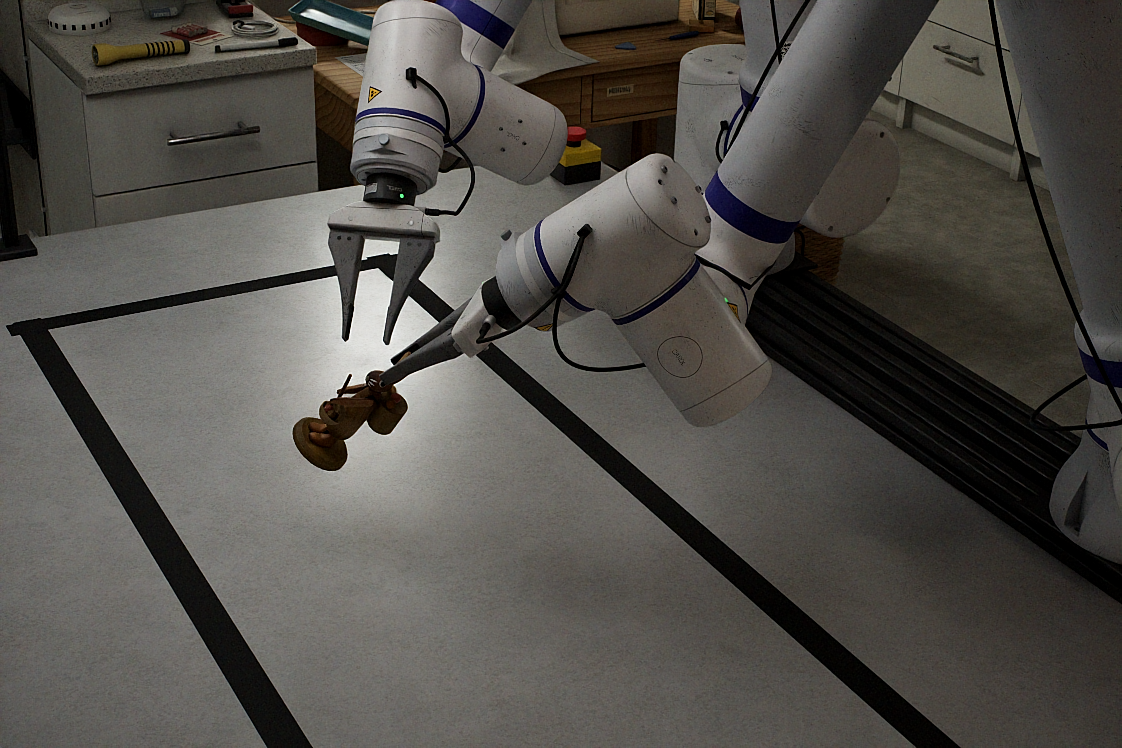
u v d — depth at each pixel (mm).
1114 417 1553
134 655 1658
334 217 1835
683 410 1660
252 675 1634
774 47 2093
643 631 1714
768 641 1705
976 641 1715
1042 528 1871
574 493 1947
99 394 2127
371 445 2032
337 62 3214
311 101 3003
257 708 1591
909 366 2165
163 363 2206
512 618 1728
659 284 1598
